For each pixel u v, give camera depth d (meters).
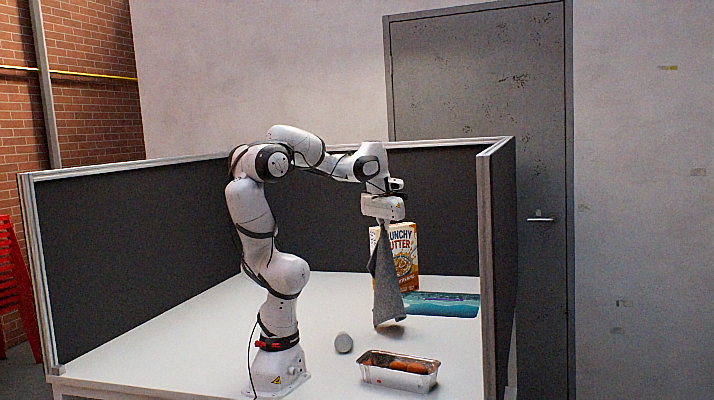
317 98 2.874
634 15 2.350
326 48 2.818
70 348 1.841
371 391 1.503
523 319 2.693
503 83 2.565
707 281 2.406
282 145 1.524
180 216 2.416
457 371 1.592
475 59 2.590
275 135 1.532
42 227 1.744
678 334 2.474
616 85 2.411
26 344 4.067
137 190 2.160
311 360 1.730
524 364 2.723
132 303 2.124
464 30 2.587
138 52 3.192
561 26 2.450
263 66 2.947
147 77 3.197
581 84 2.456
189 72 3.101
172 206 2.364
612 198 2.482
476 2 2.550
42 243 1.744
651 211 2.438
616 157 2.452
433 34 2.636
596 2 2.390
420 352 1.741
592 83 2.441
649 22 2.336
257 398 1.499
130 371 1.730
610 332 2.568
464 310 2.098
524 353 2.715
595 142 2.471
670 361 2.501
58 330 1.796
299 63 2.878
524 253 2.645
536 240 2.619
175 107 3.165
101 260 1.977
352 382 1.563
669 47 2.325
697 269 2.412
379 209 1.876
